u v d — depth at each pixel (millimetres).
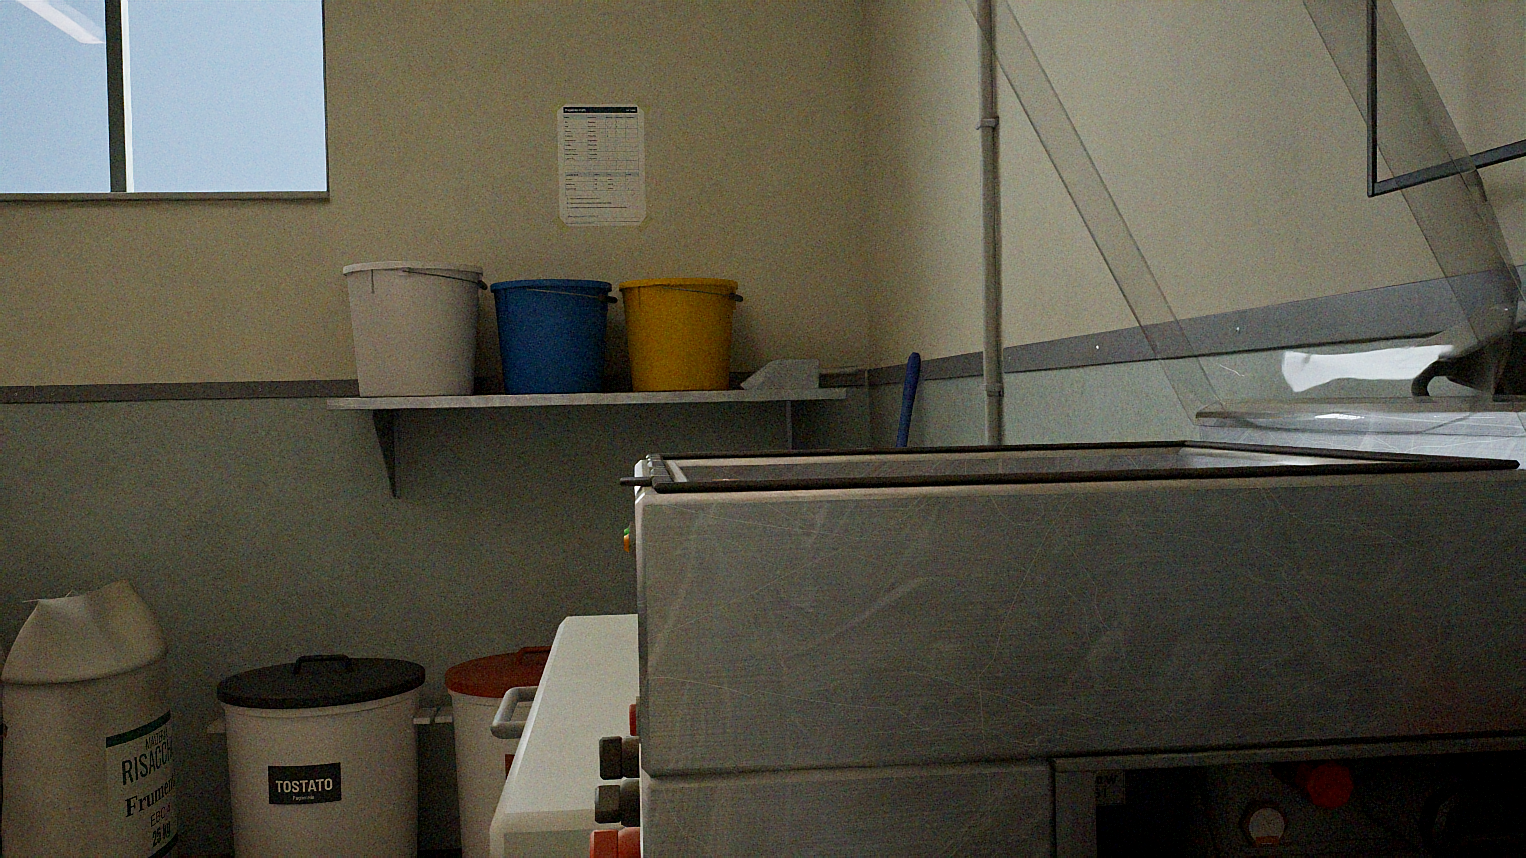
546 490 3274
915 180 2748
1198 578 587
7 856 2618
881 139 3106
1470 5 931
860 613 574
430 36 3231
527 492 3270
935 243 2581
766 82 3308
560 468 3276
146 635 2843
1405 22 1009
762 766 572
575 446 3279
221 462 3201
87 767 2622
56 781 2600
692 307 3029
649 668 565
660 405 3297
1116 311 1625
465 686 2856
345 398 2933
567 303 3001
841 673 573
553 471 3275
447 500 3252
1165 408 1482
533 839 1029
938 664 577
